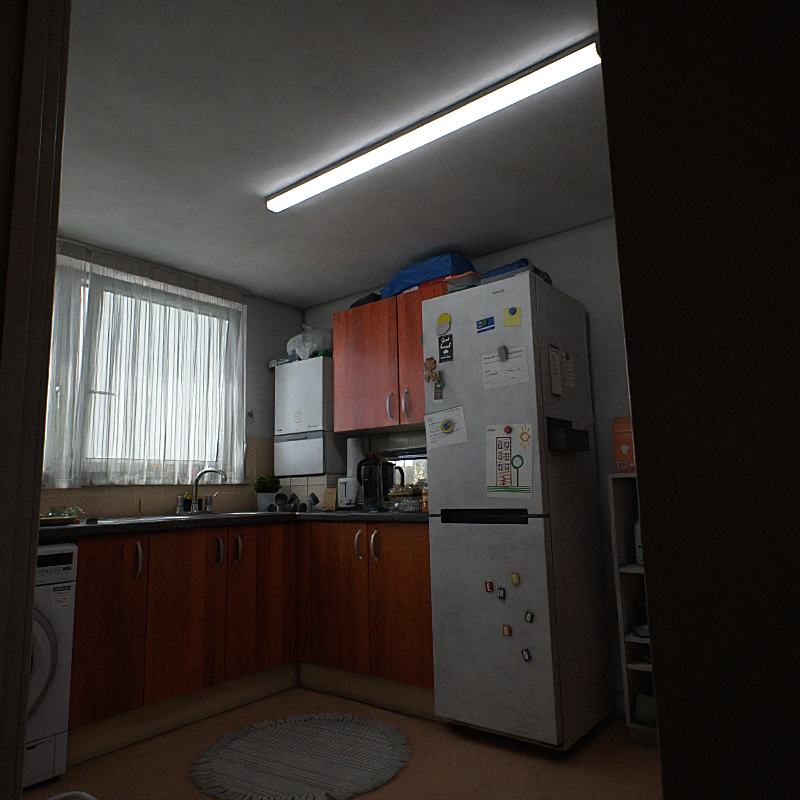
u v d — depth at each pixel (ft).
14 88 3.068
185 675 8.738
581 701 7.855
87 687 7.685
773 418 0.504
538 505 7.666
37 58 3.136
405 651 8.973
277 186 8.388
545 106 6.785
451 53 5.921
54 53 3.248
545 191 8.735
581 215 9.540
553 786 6.755
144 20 5.410
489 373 8.308
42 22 3.177
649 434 0.579
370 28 5.574
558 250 10.173
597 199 9.021
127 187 8.306
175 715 8.757
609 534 9.168
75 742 7.683
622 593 8.156
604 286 9.611
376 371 11.041
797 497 0.487
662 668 0.552
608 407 9.374
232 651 9.390
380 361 11.005
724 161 0.550
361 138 7.303
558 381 8.392
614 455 9.242
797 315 0.498
